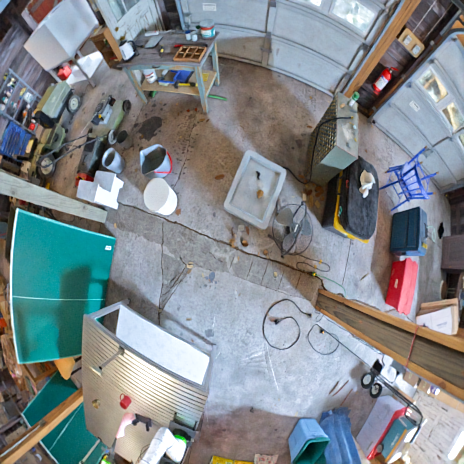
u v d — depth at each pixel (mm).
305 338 1924
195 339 1927
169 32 1409
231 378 1885
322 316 1934
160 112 2157
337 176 1787
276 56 1975
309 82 2149
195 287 1976
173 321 1943
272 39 1701
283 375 1885
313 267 1986
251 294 1970
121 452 1000
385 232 2025
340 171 1587
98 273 1790
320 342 1916
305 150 2106
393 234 1915
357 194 1483
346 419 1705
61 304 1291
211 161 2090
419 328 532
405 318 1911
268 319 1947
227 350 1917
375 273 1980
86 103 2220
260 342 1925
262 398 1857
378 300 1948
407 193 1614
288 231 1801
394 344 693
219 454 1756
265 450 1762
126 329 1702
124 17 1089
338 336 1918
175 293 1970
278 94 2178
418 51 676
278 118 2142
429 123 1319
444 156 1465
